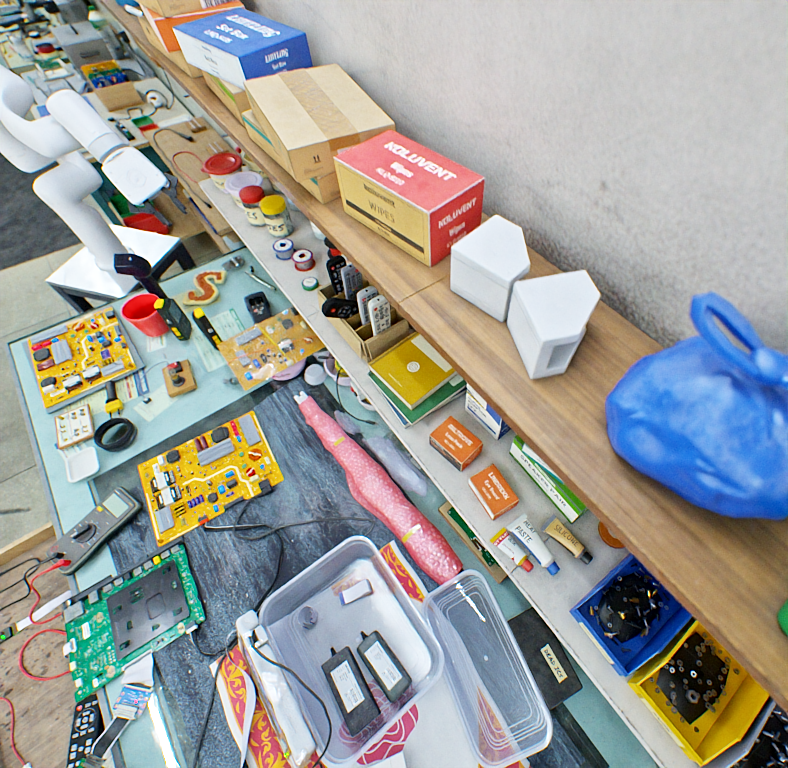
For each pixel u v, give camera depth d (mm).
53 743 854
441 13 554
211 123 1924
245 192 1171
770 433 339
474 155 642
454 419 843
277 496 1047
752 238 397
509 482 814
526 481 816
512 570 727
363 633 867
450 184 578
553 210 574
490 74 541
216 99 899
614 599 690
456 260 542
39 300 2483
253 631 725
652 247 484
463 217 605
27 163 1234
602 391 502
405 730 800
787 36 313
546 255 629
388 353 898
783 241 378
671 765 590
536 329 460
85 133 981
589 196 516
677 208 438
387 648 846
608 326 559
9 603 989
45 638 951
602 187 496
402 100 714
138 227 2400
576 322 465
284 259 1154
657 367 406
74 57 2251
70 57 2243
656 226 467
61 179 1295
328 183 679
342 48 777
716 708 622
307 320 1037
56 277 1486
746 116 354
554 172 540
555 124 502
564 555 741
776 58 323
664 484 433
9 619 971
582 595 706
